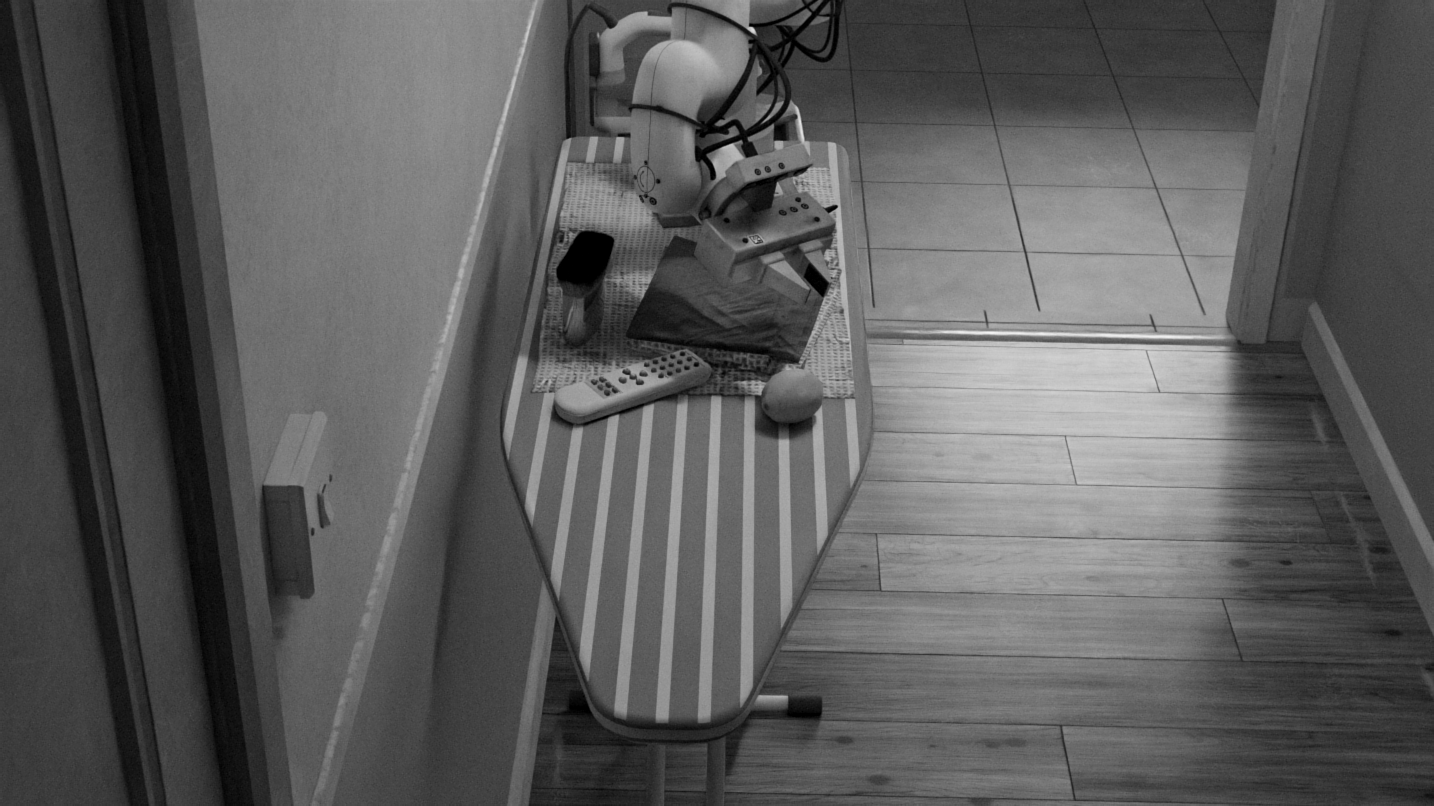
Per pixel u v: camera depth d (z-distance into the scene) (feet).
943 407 12.272
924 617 10.488
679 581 5.919
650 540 6.093
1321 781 9.469
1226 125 15.993
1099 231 14.350
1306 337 12.881
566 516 6.193
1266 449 11.932
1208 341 12.998
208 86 3.615
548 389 6.822
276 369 4.198
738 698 5.474
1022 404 12.318
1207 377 12.634
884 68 16.880
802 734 9.688
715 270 6.681
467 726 7.388
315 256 4.560
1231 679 10.100
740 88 6.768
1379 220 11.617
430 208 6.239
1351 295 12.115
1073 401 12.359
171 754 3.531
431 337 6.318
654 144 6.703
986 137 15.712
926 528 11.175
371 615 5.243
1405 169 11.182
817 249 6.755
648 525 6.160
